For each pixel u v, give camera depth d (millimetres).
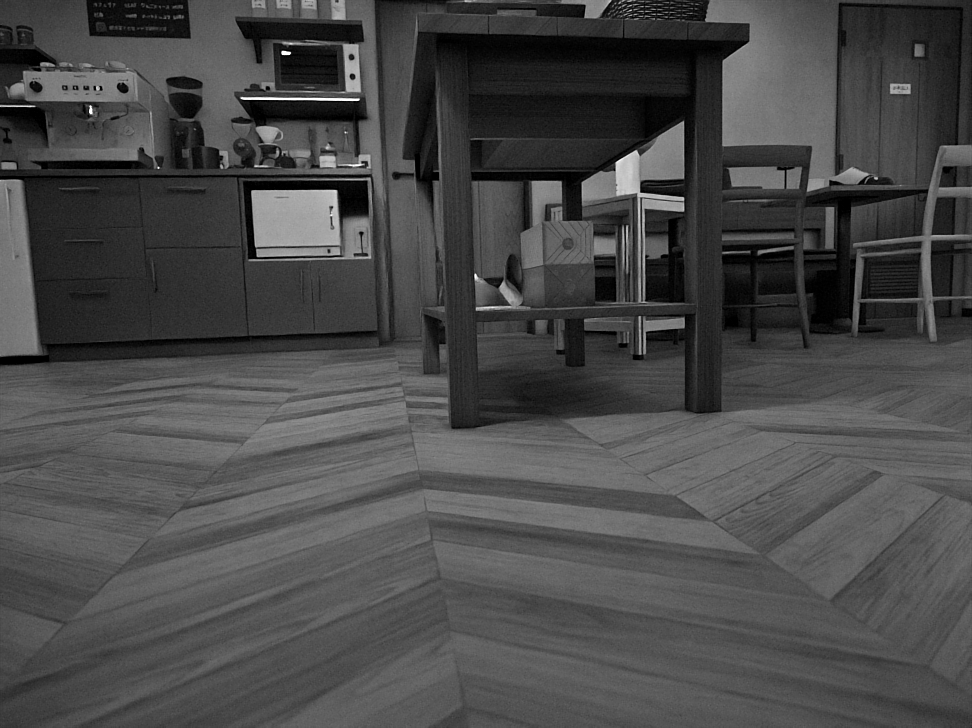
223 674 442
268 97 3370
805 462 926
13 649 484
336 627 501
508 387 1782
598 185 4081
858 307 3087
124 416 1512
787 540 644
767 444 1040
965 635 461
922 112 4362
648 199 2342
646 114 1533
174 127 3486
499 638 477
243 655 466
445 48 1176
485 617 509
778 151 2509
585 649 459
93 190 3089
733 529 678
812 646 453
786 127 4235
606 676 426
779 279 4328
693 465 930
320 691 420
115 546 687
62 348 3188
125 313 3161
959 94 4389
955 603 507
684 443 1065
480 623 500
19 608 551
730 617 497
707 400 1319
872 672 420
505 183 4114
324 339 3375
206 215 3176
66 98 3110
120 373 2515
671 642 464
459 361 1234
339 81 3449
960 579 547
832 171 4313
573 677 426
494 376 2037
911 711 381
